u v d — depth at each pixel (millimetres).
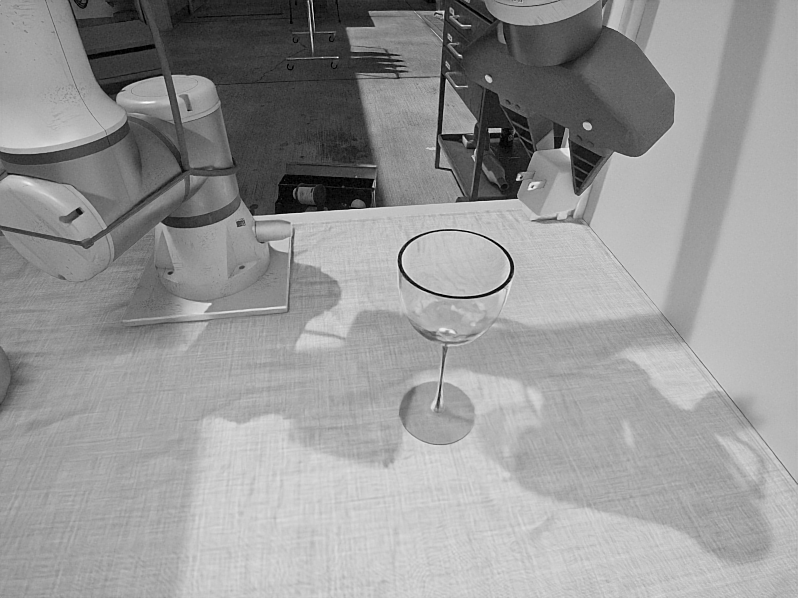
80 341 464
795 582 296
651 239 510
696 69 419
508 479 358
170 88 353
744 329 395
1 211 314
